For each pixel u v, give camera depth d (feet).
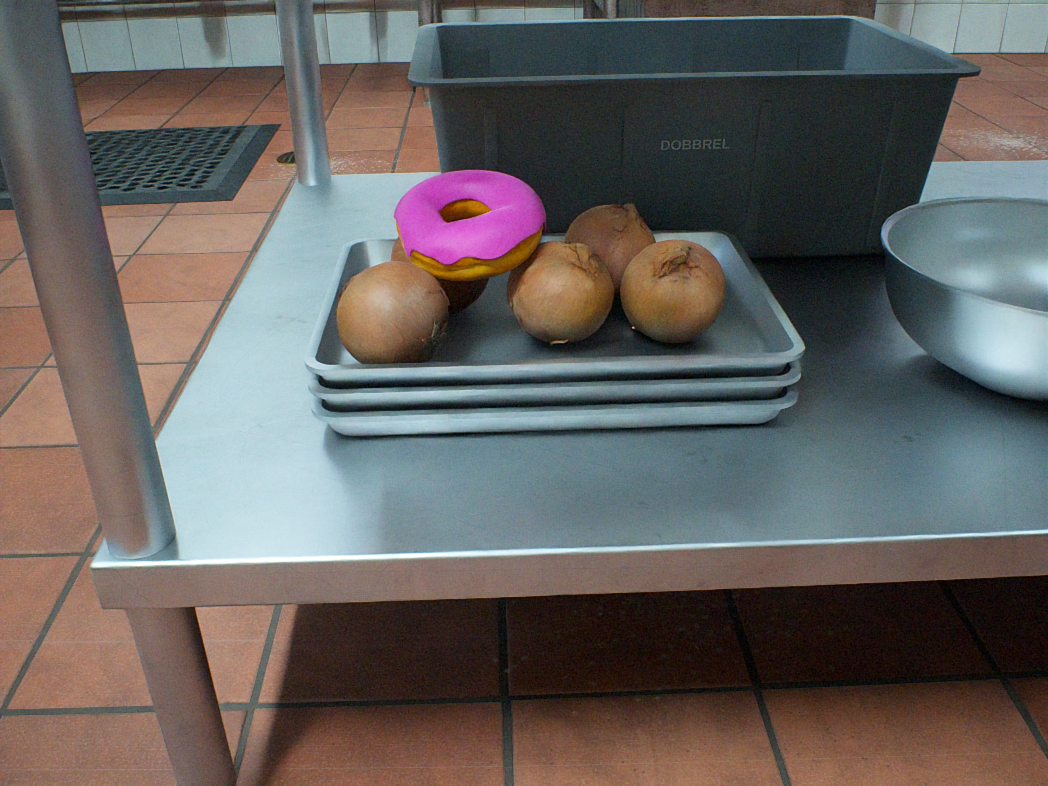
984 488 1.988
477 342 2.333
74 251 1.539
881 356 2.501
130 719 2.552
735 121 2.808
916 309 2.215
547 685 2.641
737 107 2.785
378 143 7.447
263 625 2.864
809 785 2.343
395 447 2.159
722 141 2.841
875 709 2.547
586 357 2.258
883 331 2.627
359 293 2.049
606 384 2.103
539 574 1.863
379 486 2.029
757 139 2.837
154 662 1.967
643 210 2.953
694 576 1.879
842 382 2.385
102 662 2.737
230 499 1.996
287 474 2.072
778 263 3.055
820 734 2.479
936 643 2.756
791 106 2.791
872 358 2.492
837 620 2.846
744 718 2.530
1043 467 2.051
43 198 1.486
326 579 1.850
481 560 1.841
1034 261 2.613
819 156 2.883
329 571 1.841
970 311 2.076
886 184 2.937
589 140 2.818
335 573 1.844
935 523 1.890
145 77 9.811
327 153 3.816
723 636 2.795
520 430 2.194
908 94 2.787
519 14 10.000
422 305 2.058
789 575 1.887
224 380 2.440
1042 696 2.572
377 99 8.731
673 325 2.213
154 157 7.084
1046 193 3.635
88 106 8.743
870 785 2.339
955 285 2.623
